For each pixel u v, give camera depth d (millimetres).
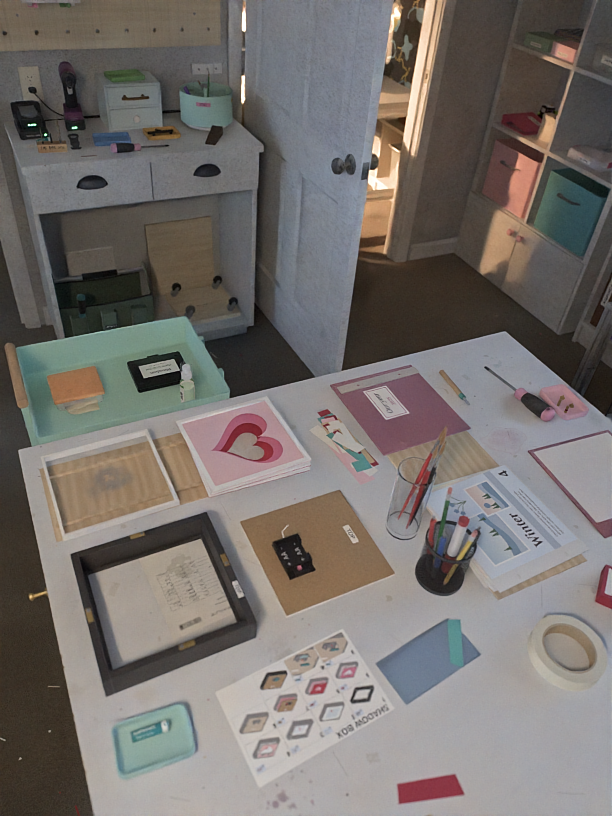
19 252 2641
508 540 1135
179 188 2332
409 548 1132
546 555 1117
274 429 1297
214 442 1257
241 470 1206
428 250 3640
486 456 1316
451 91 3076
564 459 1326
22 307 2802
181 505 1166
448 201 3496
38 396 1507
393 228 3514
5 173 2448
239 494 1196
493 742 893
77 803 1498
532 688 956
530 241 3158
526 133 3121
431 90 3012
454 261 3658
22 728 1612
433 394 1437
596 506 1235
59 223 2630
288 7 2176
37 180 2104
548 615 1051
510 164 3201
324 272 2437
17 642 1779
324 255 2402
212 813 803
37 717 1635
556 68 3190
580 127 2947
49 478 1159
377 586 1068
